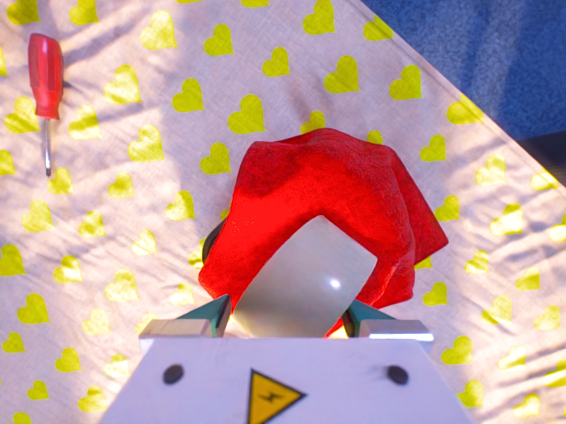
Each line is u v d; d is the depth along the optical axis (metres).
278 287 0.124
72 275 0.318
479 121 0.289
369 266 0.134
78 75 0.284
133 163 0.298
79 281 0.319
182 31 0.277
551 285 0.316
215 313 0.119
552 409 0.341
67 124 0.292
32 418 0.348
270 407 0.064
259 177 0.226
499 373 0.334
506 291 0.318
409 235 0.242
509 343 0.328
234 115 0.289
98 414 0.347
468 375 0.335
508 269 0.313
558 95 0.952
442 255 0.311
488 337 0.327
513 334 0.326
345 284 0.122
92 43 0.279
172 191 0.302
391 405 0.064
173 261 0.315
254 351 0.082
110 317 0.326
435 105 0.286
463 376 0.335
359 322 0.110
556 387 0.337
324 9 0.273
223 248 0.249
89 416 0.347
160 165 0.298
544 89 0.949
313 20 0.275
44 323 0.328
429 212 0.300
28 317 0.327
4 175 0.301
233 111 0.289
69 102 0.288
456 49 0.931
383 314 0.117
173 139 0.293
